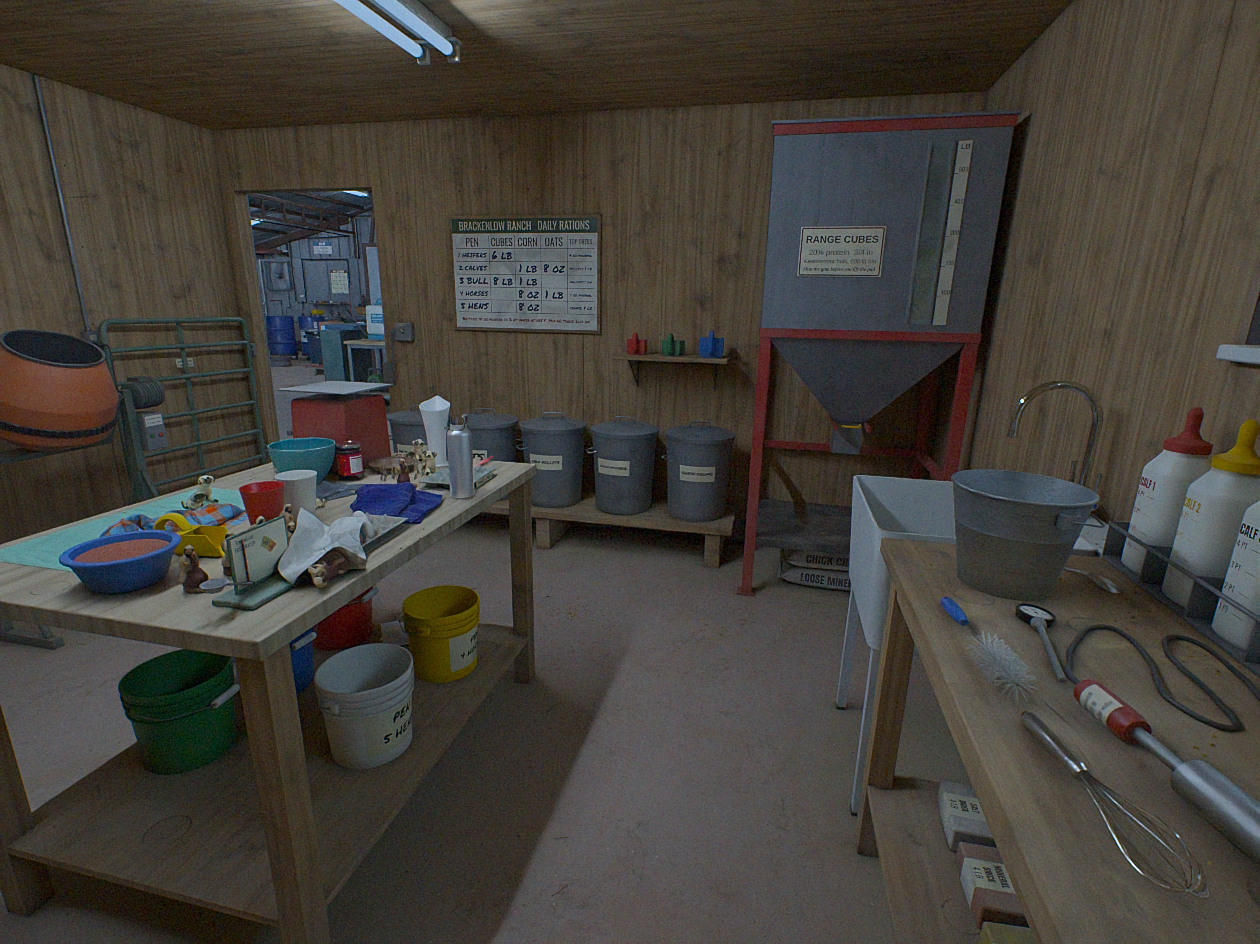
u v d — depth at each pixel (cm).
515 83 298.5
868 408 295.3
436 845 164.6
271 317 1430.9
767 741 206.5
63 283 318.0
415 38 249.6
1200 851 63.3
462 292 380.1
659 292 355.4
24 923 142.1
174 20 237.6
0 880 142.0
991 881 125.4
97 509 342.9
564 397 384.5
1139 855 62.7
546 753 199.1
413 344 398.6
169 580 123.9
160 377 362.3
